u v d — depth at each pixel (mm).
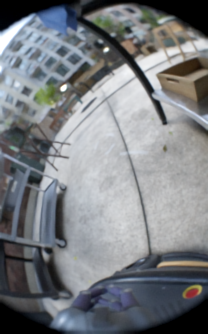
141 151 598
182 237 242
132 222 446
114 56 3146
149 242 337
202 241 161
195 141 348
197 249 158
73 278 446
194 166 326
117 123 942
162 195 402
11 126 2498
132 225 438
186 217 273
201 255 100
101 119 1256
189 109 197
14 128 2599
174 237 268
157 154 506
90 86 4757
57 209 1084
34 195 2295
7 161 2002
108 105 1339
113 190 631
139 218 432
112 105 1235
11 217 1447
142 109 750
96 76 3938
